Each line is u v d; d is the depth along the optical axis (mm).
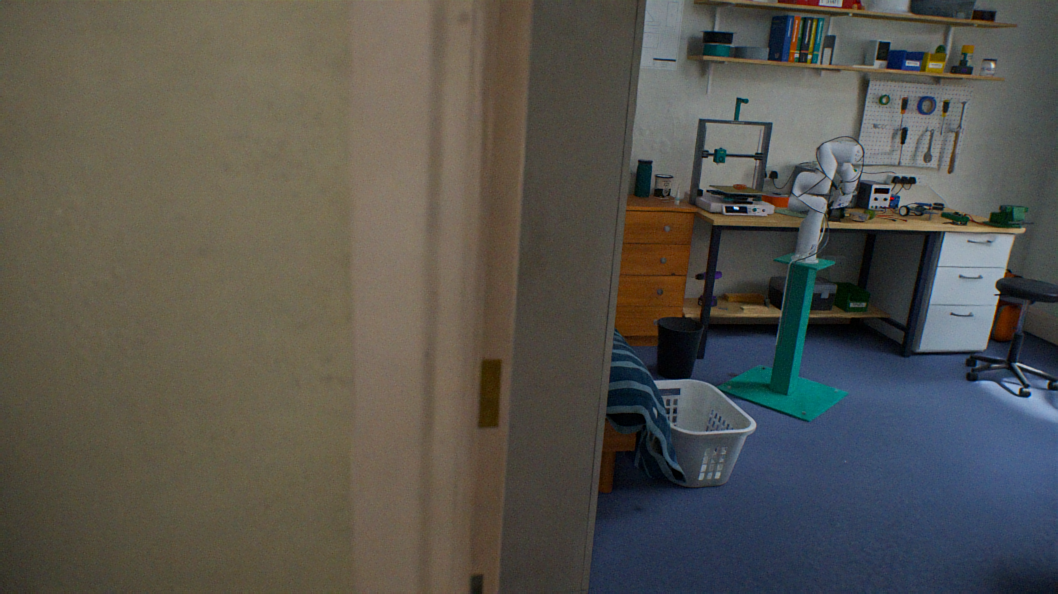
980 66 4801
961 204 5067
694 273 4865
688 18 4388
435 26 402
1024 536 2813
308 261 441
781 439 3446
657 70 4443
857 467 3239
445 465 484
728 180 4722
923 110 4774
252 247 433
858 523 2826
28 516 455
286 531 489
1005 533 2825
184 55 398
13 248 410
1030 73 4878
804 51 4345
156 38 393
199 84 403
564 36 1527
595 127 1592
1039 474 3282
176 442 458
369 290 435
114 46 391
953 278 4481
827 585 2467
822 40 4568
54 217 410
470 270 460
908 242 4679
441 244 441
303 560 497
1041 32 4808
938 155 4884
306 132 420
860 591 2448
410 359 451
